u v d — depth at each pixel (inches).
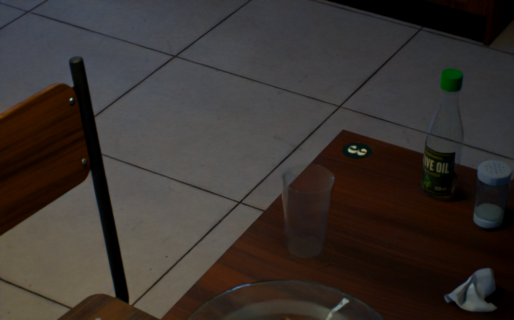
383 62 146.25
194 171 127.23
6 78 141.51
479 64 146.33
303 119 135.72
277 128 134.14
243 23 153.40
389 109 137.77
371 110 137.52
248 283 65.61
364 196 72.20
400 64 145.95
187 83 141.43
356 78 143.11
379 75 143.77
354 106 138.13
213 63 145.24
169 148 130.57
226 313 63.64
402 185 73.18
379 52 148.18
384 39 150.81
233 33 151.26
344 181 73.39
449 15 151.08
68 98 76.90
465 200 72.09
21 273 113.43
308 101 138.79
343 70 144.54
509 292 65.45
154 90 140.03
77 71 77.03
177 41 149.35
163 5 156.86
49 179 76.86
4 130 73.26
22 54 146.04
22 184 75.16
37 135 75.41
